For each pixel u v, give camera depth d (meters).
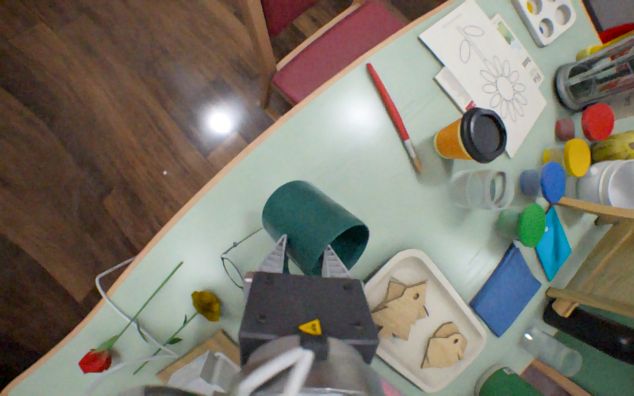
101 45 0.943
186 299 0.376
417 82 0.410
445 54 0.405
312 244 0.247
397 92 0.406
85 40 0.930
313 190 0.295
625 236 0.425
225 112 1.066
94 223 0.996
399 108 0.408
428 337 0.437
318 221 0.256
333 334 0.126
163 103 1.021
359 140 0.401
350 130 0.398
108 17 0.939
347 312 0.144
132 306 0.362
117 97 0.979
